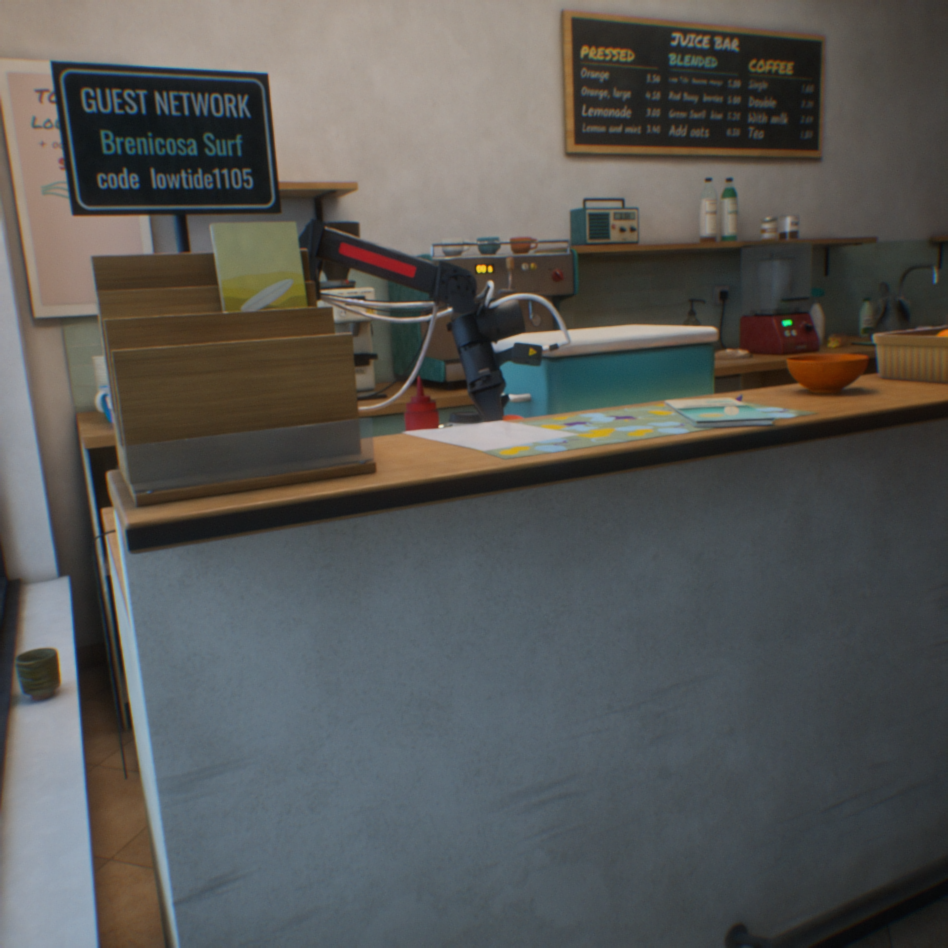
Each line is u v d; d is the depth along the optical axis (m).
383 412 2.723
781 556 1.375
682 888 1.404
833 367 1.318
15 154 2.678
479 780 1.194
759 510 1.338
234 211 1.096
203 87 1.056
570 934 1.315
